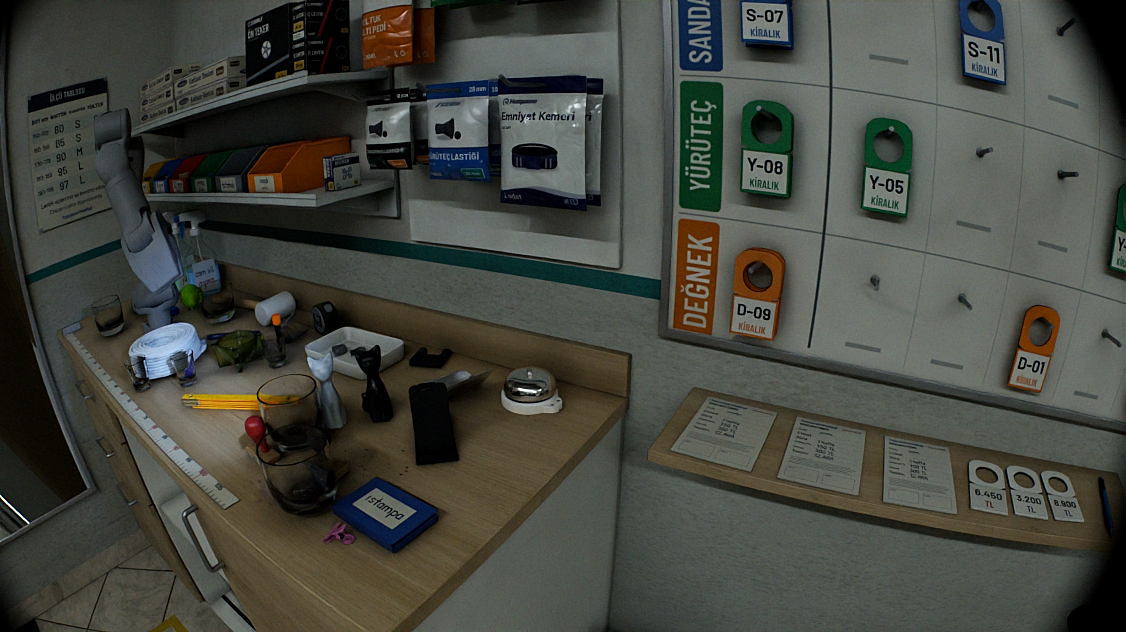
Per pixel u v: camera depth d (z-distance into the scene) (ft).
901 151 1.776
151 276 2.472
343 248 3.723
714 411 2.446
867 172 1.832
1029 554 1.855
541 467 2.337
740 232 2.263
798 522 2.601
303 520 1.983
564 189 2.276
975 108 1.531
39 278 3.682
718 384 2.614
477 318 3.275
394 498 2.062
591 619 3.222
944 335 1.891
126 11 3.768
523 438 2.543
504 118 2.320
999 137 1.508
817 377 2.331
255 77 2.976
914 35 1.569
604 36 2.273
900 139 1.761
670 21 2.074
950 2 1.420
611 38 2.260
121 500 4.722
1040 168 1.433
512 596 2.209
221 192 3.336
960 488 1.723
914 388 2.081
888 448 2.047
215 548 2.519
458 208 3.022
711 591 3.052
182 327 3.381
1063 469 1.631
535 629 2.495
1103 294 1.372
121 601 4.145
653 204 2.492
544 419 2.689
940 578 2.203
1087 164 1.280
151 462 3.609
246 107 3.812
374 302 3.634
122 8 3.712
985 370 1.813
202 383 3.019
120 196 2.353
